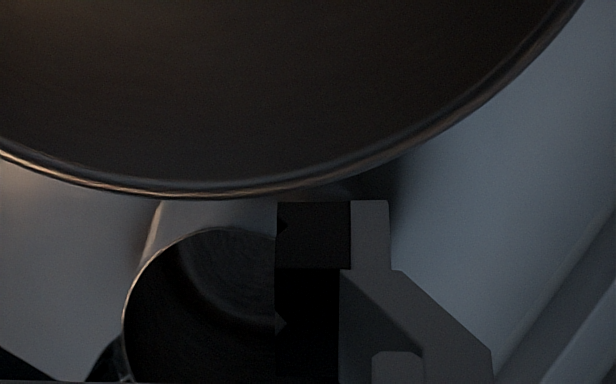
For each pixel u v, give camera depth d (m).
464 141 0.649
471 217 0.659
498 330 0.673
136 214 0.668
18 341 0.690
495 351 0.676
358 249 0.203
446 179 0.654
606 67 0.636
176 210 0.586
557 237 0.659
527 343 0.659
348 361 0.205
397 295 0.194
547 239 0.659
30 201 0.670
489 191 0.655
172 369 0.608
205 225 0.552
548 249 0.661
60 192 0.667
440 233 0.662
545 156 0.649
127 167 0.532
